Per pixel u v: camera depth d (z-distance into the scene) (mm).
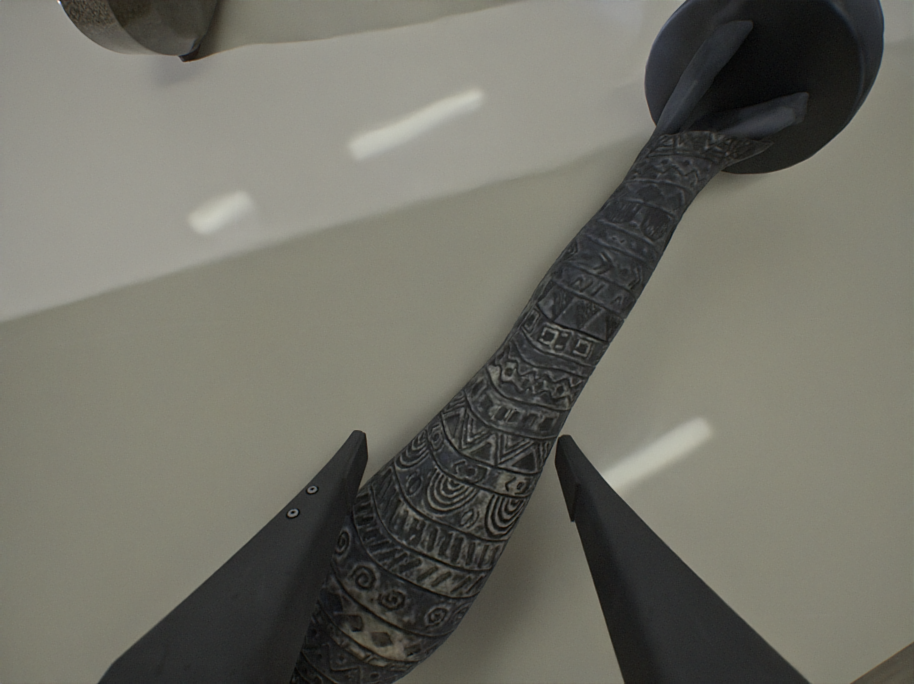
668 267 179
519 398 120
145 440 173
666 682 67
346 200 195
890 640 143
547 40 211
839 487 155
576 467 120
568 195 190
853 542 151
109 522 166
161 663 67
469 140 199
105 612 158
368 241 189
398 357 176
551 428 124
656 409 165
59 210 202
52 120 215
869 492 154
